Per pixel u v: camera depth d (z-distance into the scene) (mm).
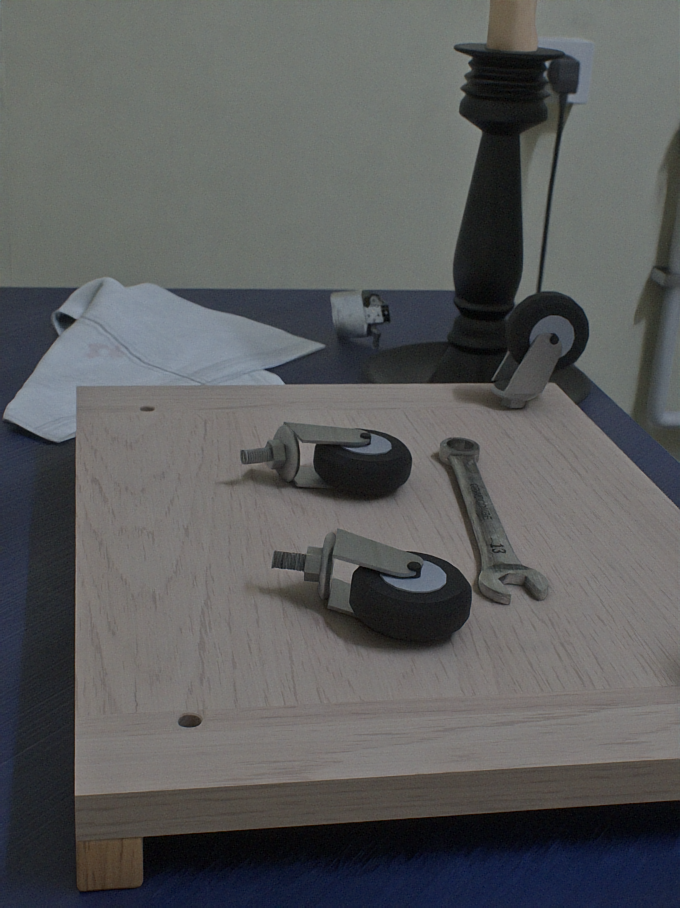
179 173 1589
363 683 504
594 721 489
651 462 840
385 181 1637
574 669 522
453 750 466
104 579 570
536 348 780
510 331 782
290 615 549
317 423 758
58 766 512
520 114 856
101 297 995
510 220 892
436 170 1643
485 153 883
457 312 1138
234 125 1579
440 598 526
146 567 582
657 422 1790
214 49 1542
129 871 446
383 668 515
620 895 461
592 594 582
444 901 453
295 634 535
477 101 862
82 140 1554
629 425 901
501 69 848
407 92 1600
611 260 1730
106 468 681
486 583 573
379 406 790
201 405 775
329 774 449
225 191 1607
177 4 1516
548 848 482
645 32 1624
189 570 582
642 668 526
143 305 1023
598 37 1616
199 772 446
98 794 433
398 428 758
